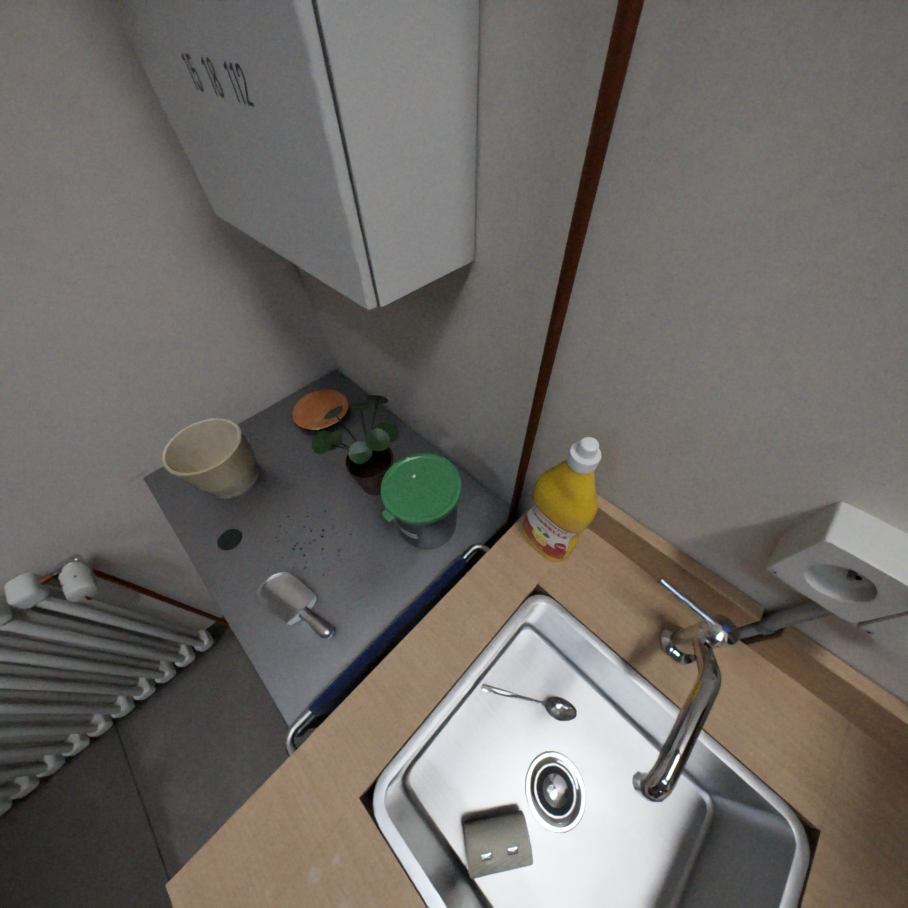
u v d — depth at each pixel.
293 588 0.610
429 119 0.276
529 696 0.517
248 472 0.703
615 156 0.254
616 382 0.365
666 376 0.324
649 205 0.257
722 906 0.354
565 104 0.257
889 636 0.273
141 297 0.604
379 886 0.319
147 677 1.010
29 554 0.700
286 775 0.365
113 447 0.700
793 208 0.208
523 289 0.378
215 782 1.036
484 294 0.423
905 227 0.185
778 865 0.334
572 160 0.274
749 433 0.302
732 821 0.411
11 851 0.957
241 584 0.620
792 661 0.393
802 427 0.271
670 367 0.316
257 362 0.812
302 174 0.280
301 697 0.521
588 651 0.457
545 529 0.450
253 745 1.085
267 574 0.630
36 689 0.781
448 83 0.271
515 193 0.322
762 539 0.353
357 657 0.551
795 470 0.293
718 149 0.216
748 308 0.252
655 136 0.233
